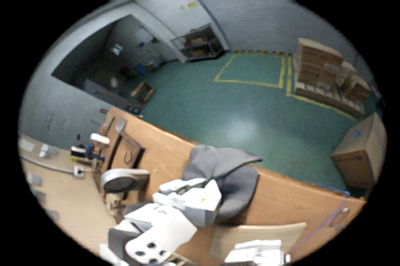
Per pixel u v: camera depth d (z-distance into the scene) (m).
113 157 0.400
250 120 1.057
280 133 0.874
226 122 1.170
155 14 0.721
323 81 0.528
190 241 0.134
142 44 1.894
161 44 1.939
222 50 1.756
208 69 1.715
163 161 0.260
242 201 0.138
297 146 0.755
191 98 1.567
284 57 1.102
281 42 0.850
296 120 0.830
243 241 0.091
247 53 1.477
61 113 0.708
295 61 0.859
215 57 1.703
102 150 0.534
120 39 1.591
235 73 1.396
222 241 0.106
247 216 0.131
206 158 0.192
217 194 0.099
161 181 0.240
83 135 1.171
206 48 1.835
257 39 1.033
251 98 1.139
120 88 4.910
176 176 0.228
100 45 1.567
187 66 2.121
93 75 3.125
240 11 0.490
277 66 1.116
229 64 1.541
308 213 0.076
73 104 0.862
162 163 0.259
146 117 1.944
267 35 0.842
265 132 0.946
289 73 0.998
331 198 0.063
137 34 1.289
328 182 0.446
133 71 3.387
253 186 0.147
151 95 2.244
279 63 1.115
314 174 0.572
